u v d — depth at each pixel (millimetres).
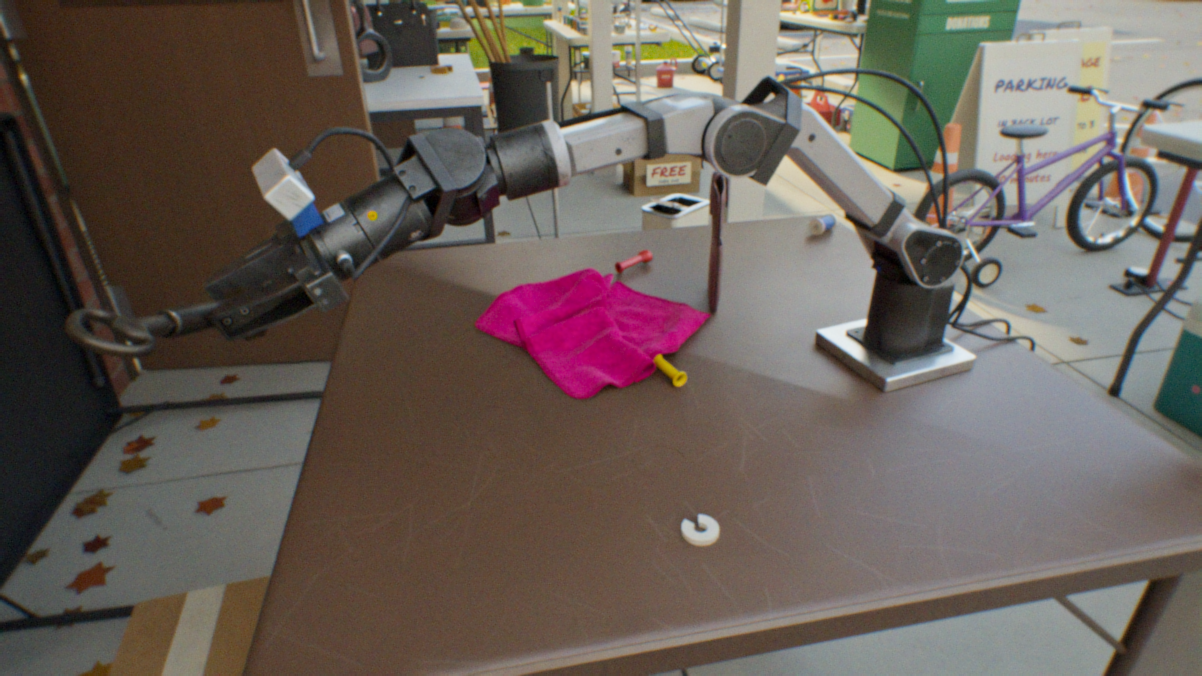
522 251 1200
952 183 2690
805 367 846
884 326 820
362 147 1991
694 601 545
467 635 523
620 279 1087
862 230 799
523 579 568
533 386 823
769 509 633
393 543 607
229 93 1899
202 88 1888
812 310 979
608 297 1003
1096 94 2769
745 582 560
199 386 2201
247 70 1875
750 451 707
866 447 708
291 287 530
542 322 916
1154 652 831
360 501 655
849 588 553
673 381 808
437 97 2378
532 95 4086
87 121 1907
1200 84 2843
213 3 1792
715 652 533
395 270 1139
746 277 1083
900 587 553
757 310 983
